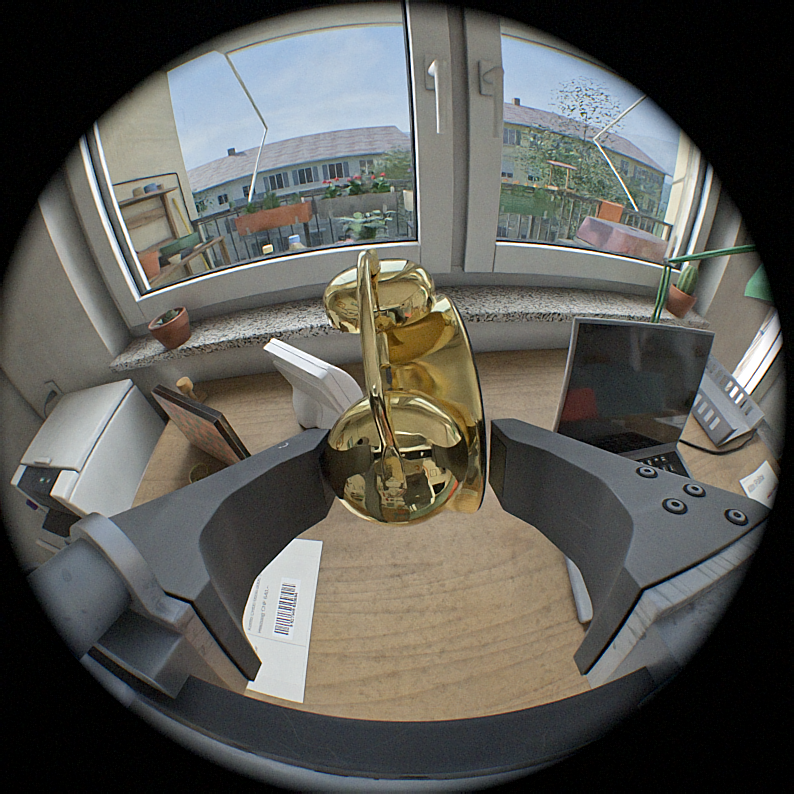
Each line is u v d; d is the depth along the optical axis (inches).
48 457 13.93
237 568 2.05
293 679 8.33
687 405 12.43
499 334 23.25
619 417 12.85
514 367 22.05
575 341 11.01
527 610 9.95
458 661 8.78
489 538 12.82
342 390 14.25
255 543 2.44
